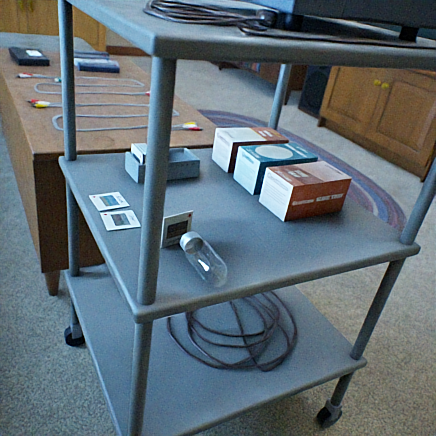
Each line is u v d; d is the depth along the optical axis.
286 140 0.884
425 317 1.345
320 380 0.799
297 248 0.654
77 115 1.164
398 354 1.188
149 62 4.038
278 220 0.722
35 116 1.120
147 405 0.702
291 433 0.935
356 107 2.637
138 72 1.704
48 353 1.030
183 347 0.817
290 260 0.623
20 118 1.095
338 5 0.483
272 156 0.789
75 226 0.885
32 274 1.262
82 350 1.051
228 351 0.824
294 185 0.690
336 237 0.700
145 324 0.516
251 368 0.797
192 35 0.354
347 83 2.677
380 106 2.480
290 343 0.857
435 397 1.075
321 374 0.808
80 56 1.707
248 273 0.582
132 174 0.781
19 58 1.519
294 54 0.405
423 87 2.232
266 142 0.864
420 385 1.104
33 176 0.979
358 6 0.496
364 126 2.599
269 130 0.921
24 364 0.995
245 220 0.707
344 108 2.723
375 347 1.201
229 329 0.875
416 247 0.711
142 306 0.498
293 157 0.799
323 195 0.737
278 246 0.652
